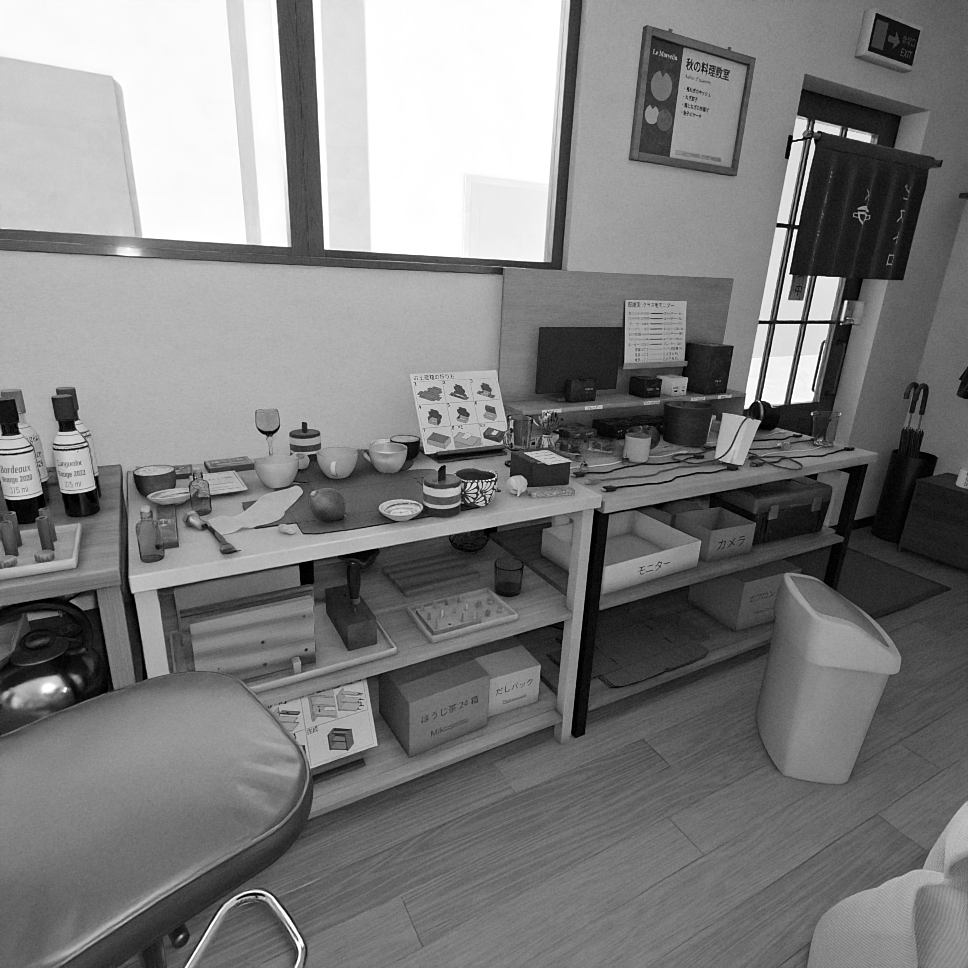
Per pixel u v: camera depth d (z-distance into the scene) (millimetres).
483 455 1796
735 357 2563
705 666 2025
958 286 3102
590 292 2050
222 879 578
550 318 2003
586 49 1835
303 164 1582
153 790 618
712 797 1617
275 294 1613
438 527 1314
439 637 1477
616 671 1939
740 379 2620
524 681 1747
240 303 1579
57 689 1144
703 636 2157
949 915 627
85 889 532
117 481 1424
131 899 533
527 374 2024
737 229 2351
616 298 2111
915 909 625
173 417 1582
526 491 1510
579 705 1764
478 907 1312
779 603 1744
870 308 3005
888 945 643
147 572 1054
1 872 540
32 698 1123
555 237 2007
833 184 2444
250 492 1446
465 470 1457
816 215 2417
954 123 2807
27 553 1051
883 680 1546
